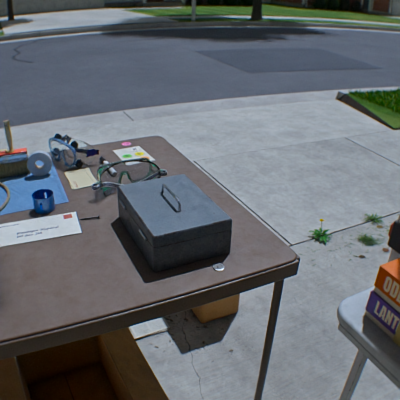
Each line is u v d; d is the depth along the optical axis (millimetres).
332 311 1809
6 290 815
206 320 1742
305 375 1502
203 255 922
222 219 911
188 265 912
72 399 1373
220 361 1566
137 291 833
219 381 1482
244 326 1733
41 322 744
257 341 1658
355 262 2127
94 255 933
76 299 805
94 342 1472
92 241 981
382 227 2423
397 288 662
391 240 880
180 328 1717
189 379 1488
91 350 1482
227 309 1770
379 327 713
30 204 1122
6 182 1237
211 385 1465
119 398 1347
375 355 673
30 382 1416
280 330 1712
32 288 825
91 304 794
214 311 1740
